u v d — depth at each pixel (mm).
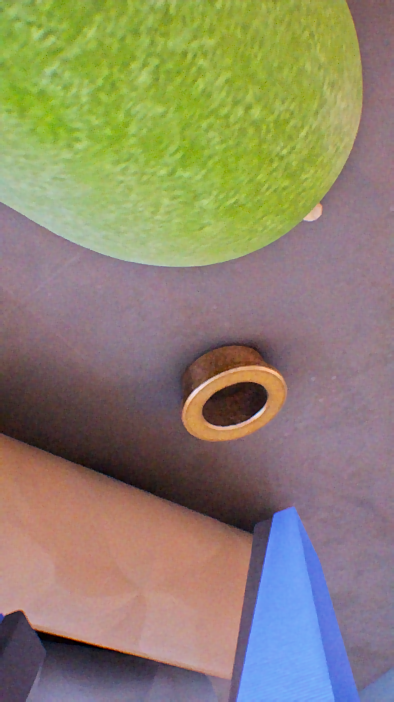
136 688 416
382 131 293
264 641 75
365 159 299
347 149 215
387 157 300
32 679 99
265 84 181
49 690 389
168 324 322
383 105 287
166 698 423
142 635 346
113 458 358
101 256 296
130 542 330
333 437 384
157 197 186
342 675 74
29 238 285
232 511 399
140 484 372
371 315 345
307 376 357
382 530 438
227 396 352
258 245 217
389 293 340
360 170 301
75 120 167
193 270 309
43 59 157
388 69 280
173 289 312
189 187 186
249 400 346
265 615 79
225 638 364
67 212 189
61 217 192
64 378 325
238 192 192
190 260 213
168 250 204
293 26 183
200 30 168
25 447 319
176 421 354
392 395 377
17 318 303
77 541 316
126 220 191
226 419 345
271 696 68
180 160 181
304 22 185
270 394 336
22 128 167
